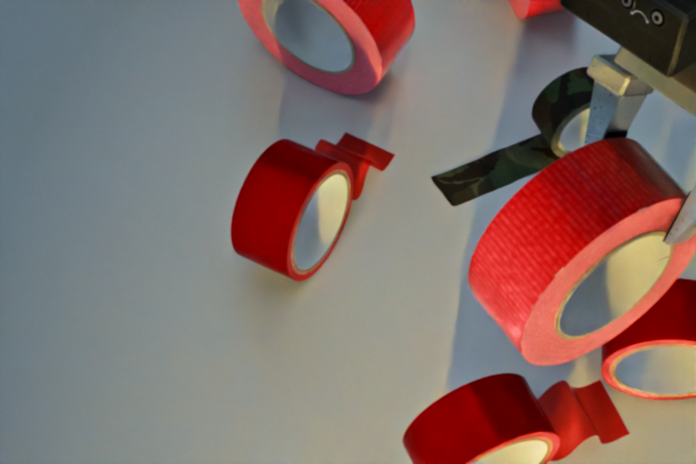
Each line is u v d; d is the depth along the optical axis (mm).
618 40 533
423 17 1007
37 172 936
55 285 889
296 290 887
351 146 946
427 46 993
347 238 908
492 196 925
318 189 893
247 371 857
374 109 963
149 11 1010
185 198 924
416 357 862
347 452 828
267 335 870
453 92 971
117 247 904
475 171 935
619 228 623
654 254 697
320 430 836
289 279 891
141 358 862
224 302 883
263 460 826
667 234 650
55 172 936
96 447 830
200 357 862
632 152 653
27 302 883
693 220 637
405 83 975
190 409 843
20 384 852
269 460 826
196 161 940
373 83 931
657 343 772
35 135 952
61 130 954
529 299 632
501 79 977
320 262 890
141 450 829
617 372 821
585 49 991
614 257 717
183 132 953
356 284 889
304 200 817
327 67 949
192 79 977
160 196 925
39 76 979
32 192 927
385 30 892
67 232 910
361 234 909
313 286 889
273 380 854
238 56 988
